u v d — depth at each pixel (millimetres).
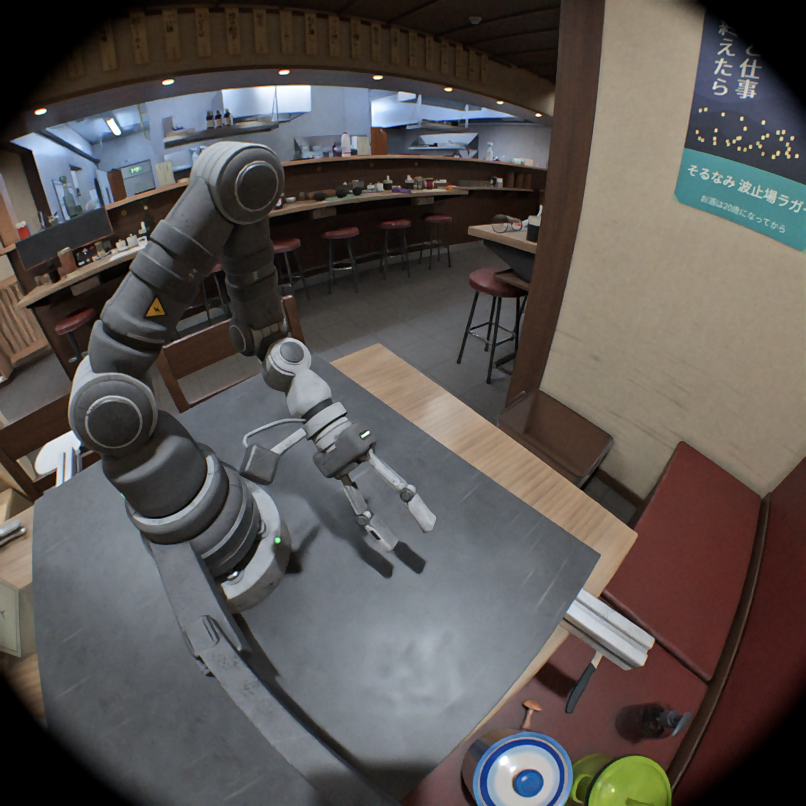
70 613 249
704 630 481
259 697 146
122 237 1782
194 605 201
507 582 340
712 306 731
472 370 1988
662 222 749
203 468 264
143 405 190
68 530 338
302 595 326
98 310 1906
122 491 203
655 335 928
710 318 750
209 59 1223
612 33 521
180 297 190
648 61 507
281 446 252
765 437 698
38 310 1545
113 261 1511
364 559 365
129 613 273
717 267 672
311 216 2628
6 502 570
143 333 174
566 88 727
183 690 222
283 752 120
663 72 499
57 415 554
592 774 271
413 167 3061
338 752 201
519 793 243
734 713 277
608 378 1147
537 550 369
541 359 1367
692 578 585
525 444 1217
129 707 191
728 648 431
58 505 367
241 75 1484
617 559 391
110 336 164
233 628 195
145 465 206
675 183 659
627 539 413
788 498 568
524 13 1327
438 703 241
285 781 172
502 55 2219
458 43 2044
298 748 124
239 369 2008
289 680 252
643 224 801
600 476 1336
